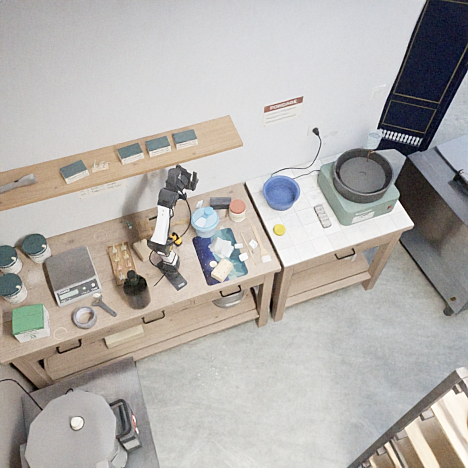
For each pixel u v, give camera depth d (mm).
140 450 2686
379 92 2934
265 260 2867
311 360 3465
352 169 2947
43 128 2325
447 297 3509
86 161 2480
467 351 3518
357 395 3353
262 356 3474
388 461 2811
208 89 2472
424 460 2180
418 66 3589
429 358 3488
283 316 3625
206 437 3212
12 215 2703
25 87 2135
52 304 2728
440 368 3455
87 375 2880
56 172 2443
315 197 3103
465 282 3152
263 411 3293
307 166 3227
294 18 2327
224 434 3222
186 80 2383
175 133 2521
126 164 2475
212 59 2341
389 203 2934
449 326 3607
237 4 2167
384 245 3251
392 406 3323
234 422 3258
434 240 3280
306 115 2882
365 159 2985
